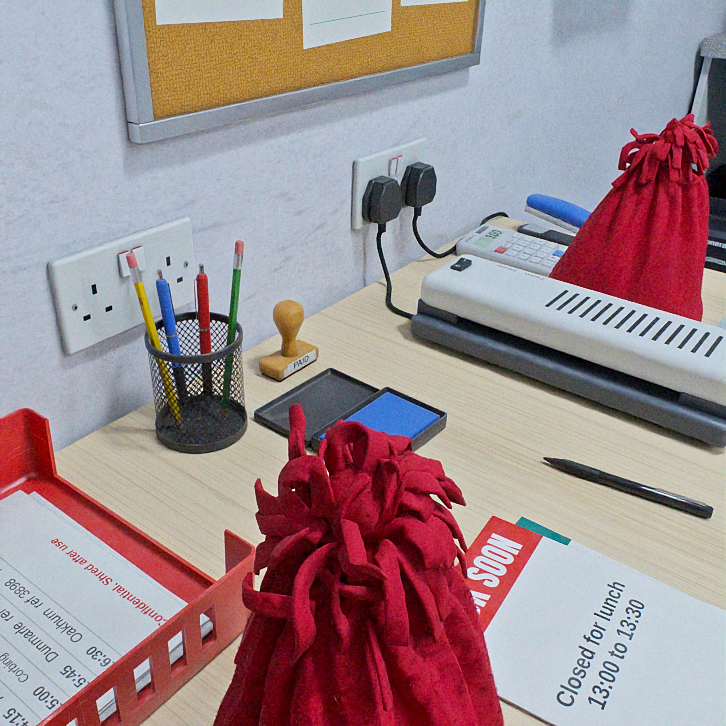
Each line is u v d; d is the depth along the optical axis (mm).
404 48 883
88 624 494
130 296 680
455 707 306
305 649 284
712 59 1854
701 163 801
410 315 897
